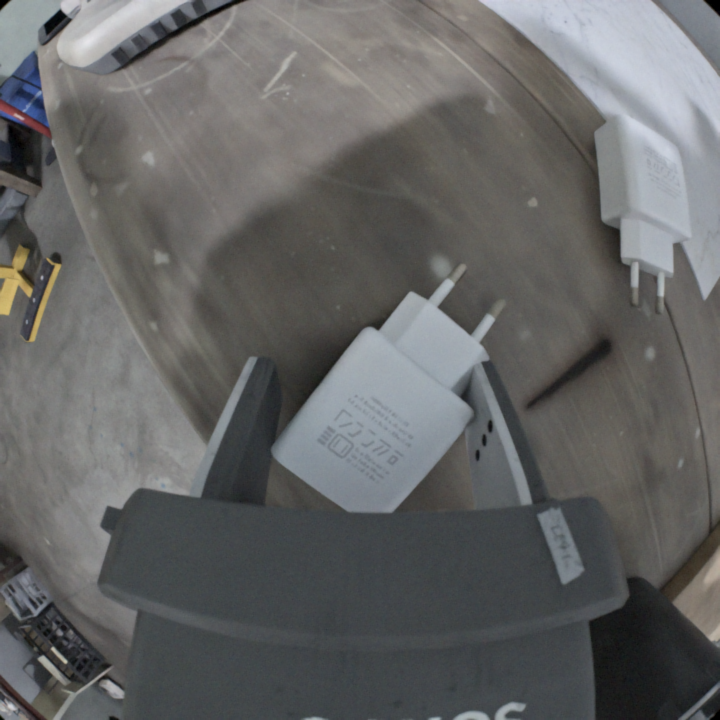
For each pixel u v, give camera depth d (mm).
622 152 97
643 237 105
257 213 125
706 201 119
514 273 127
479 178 124
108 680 1047
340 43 117
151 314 128
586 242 126
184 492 964
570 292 128
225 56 117
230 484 74
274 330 129
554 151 122
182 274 127
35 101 610
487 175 124
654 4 94
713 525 141
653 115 115
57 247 894
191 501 57
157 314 128
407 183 124
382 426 102
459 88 120
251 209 125
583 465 134
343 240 126
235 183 124
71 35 69
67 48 72
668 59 107
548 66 117
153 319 128
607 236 125
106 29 74
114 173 122
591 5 105
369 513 56
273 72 119
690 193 119
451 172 124
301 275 127
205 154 122
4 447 959
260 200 124
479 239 126
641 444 134
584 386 131
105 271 126
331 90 120
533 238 126
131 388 936
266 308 128
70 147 119
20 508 985
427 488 134
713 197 119
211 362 130
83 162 121
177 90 118
